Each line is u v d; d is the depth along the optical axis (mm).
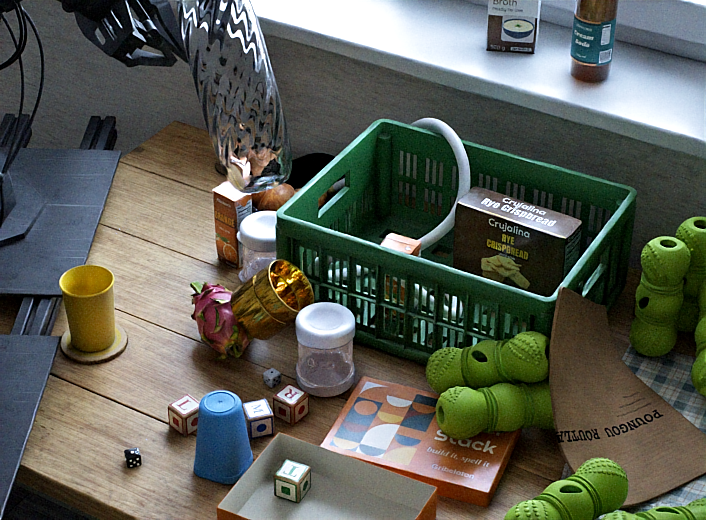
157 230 2278
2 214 2157
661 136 2064
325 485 1830
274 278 2022
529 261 2085
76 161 2348
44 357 1956
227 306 2009
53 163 2343
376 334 2024
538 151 2233
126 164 2434
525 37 2217
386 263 1950
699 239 1989
